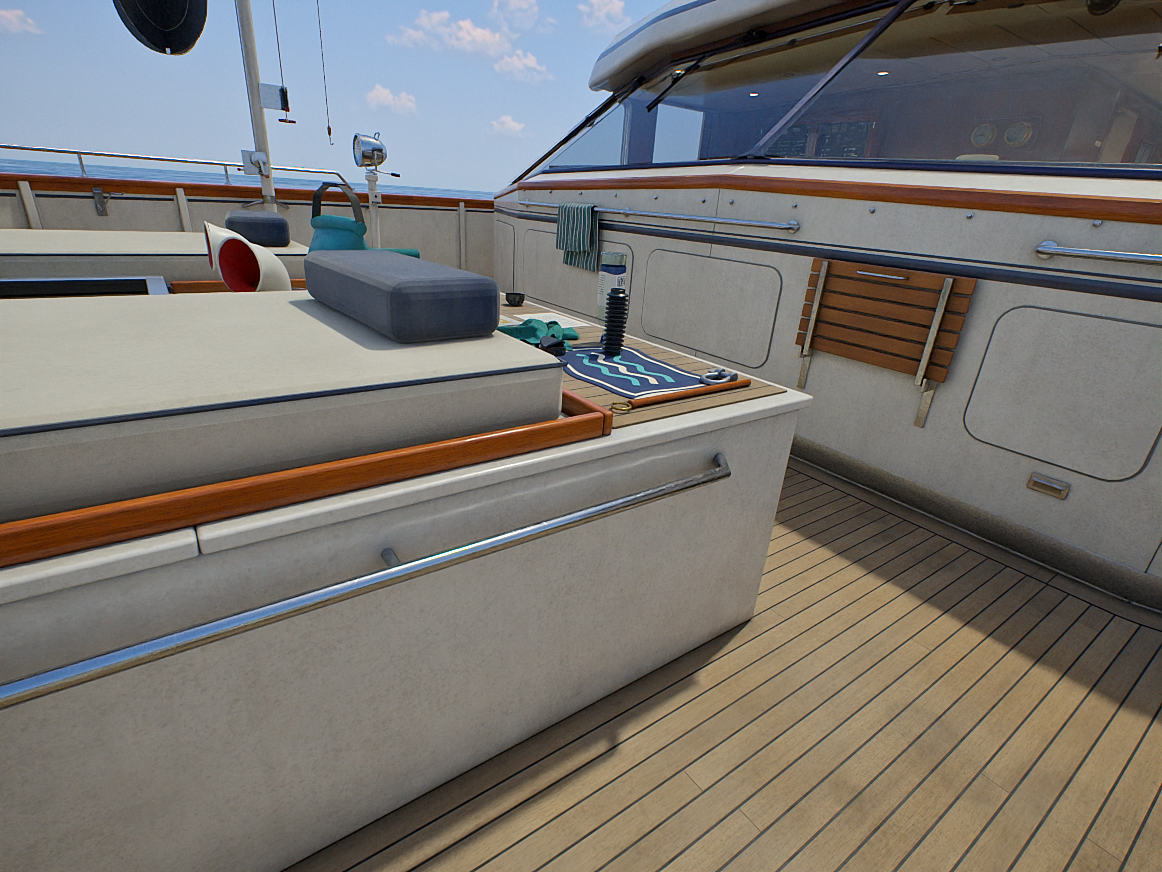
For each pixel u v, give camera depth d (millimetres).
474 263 5831
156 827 713
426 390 788
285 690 751
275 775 788
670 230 2763
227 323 968
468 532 834
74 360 734
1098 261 1543
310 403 706
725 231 2505
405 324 885
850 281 2059
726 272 2532
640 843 930
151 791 693
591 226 3190
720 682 1257
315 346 869
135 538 602
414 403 783
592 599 1054
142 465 626
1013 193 1668
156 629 631
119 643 615
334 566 729
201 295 1174
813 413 2314
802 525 1912
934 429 1954
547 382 899
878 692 1259
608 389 1157
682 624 1267
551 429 872
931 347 1861
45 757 612
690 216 2561
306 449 721
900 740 1147
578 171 3504
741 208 2419
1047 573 1735
